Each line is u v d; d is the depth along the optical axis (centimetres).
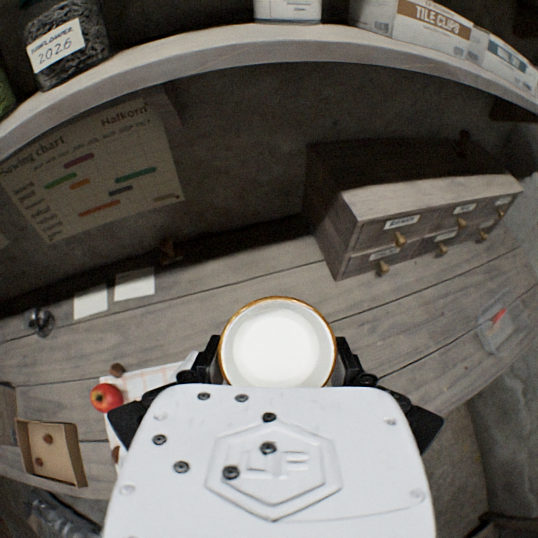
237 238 64.9
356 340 51.3
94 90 13.1
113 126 35.3
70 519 61.4
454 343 49.0
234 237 65.1
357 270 55.5
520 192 46.0
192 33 19.2
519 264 58.5
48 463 35.0
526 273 56.7
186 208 57.3
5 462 31.4
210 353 14.9
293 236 64.7
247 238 64.8
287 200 64.1
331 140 51.3
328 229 53.6
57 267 57.7
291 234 65.0
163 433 7.6
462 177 46.0
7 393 39.8
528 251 63.5
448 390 43.9
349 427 7.9
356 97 42.7
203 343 52.1
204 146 45.4
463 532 61.1
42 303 57.1
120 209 50.9
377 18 18.3
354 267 53.8
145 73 13.7
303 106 42.9
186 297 57.3
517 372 72.0
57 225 47.1
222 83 35.5
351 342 51.2
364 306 54.9
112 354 50.6
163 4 20.5
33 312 48.3
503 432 74.9
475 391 42.6
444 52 19.9
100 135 35.6
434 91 42.1
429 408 42.6
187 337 52.7
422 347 49.4
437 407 42.4
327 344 16.2
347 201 41.4
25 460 31.7
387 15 16.7
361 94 42.2
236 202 60.2
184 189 52.6
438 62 16.1
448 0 19.9
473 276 57.3
